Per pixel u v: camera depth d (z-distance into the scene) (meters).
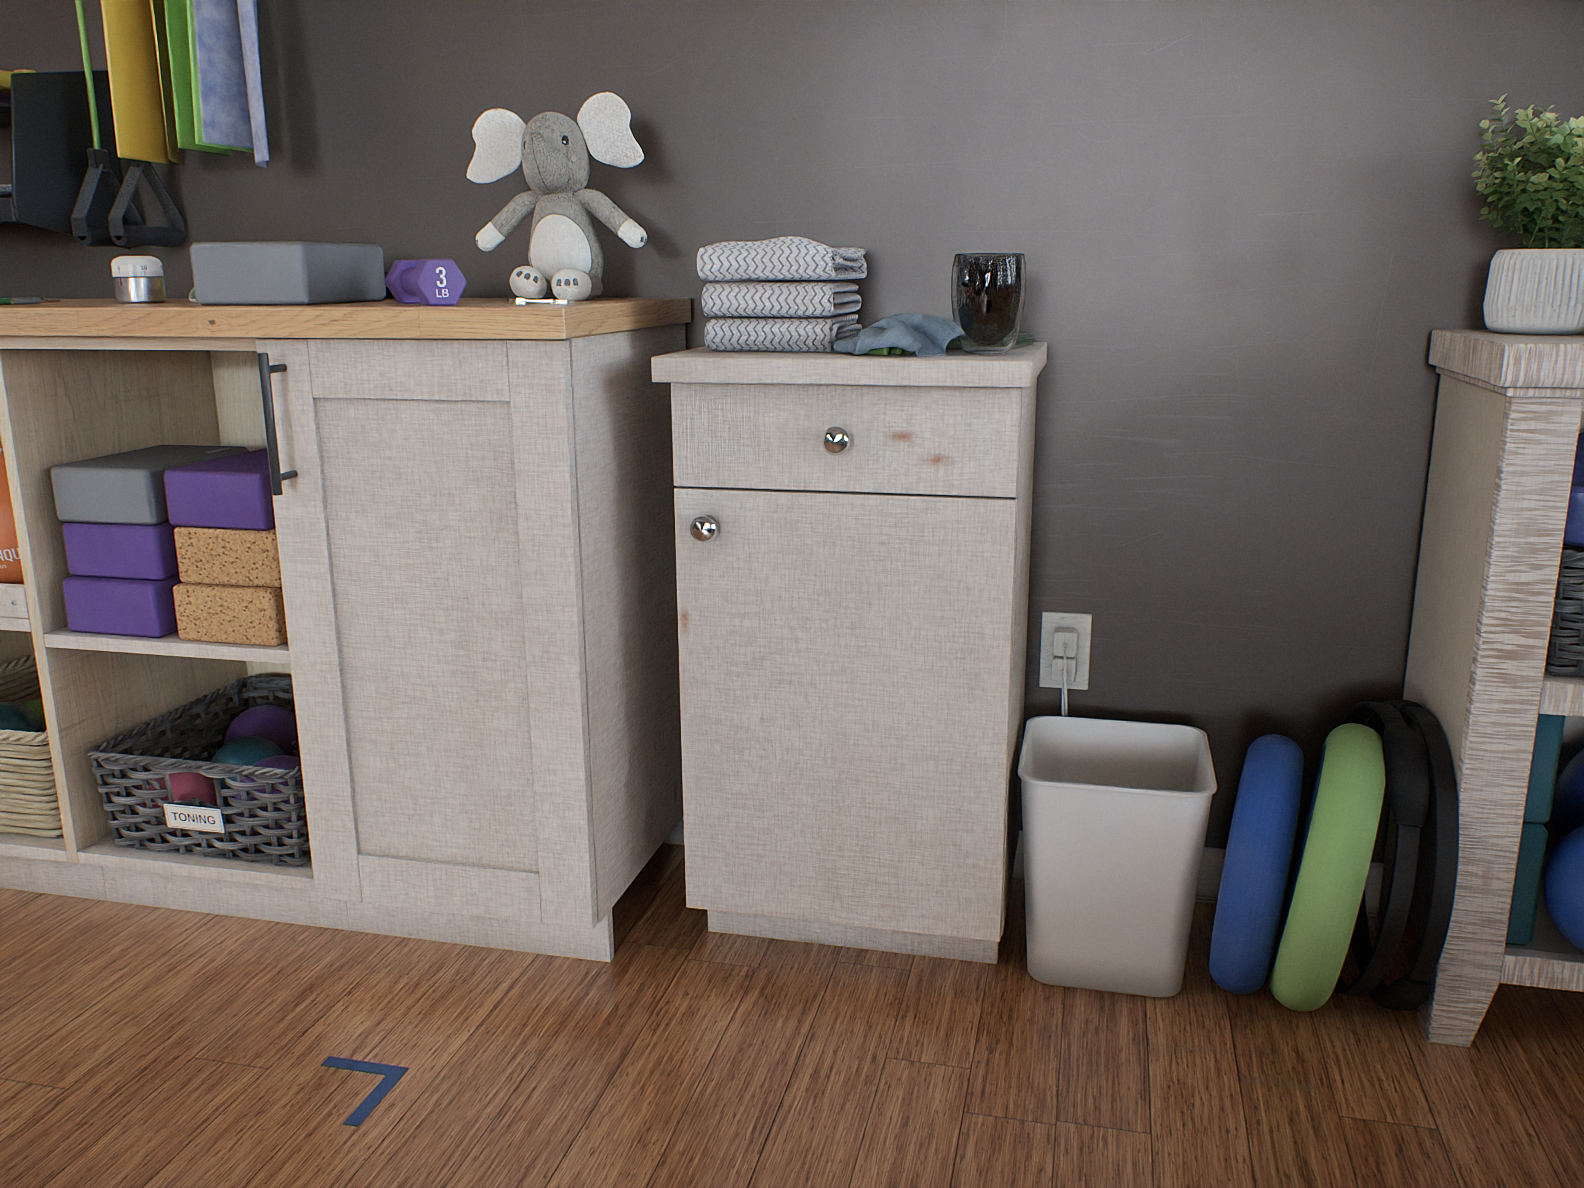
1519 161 1.514
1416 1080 1.479
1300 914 1.467
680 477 1.594
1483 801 1.467
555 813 1.624
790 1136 1.391
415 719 1.648
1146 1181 1.319
